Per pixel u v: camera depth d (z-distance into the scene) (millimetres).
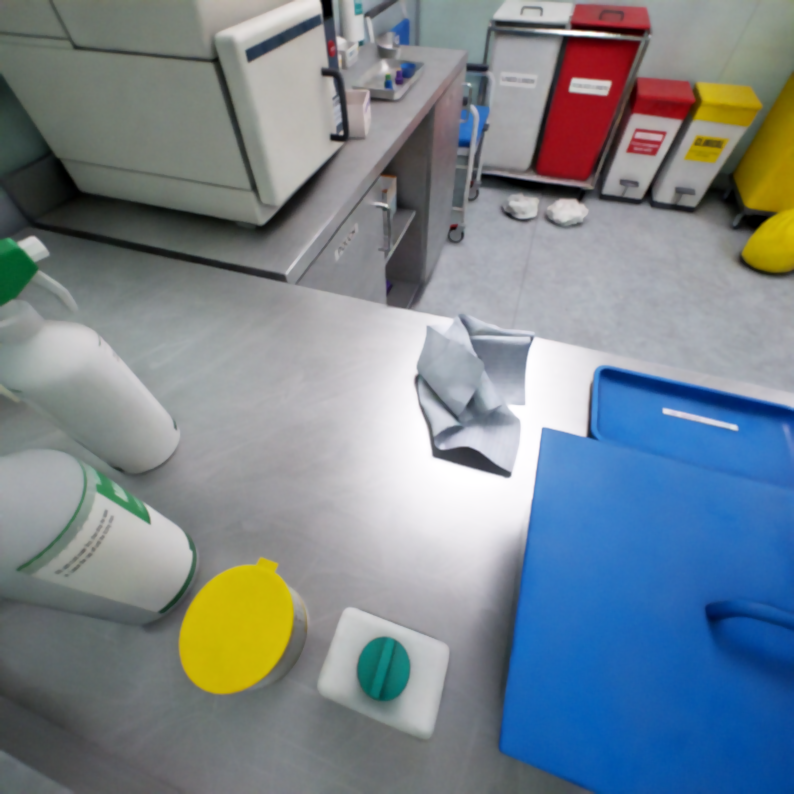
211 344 587
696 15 2115
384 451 476
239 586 324
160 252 752
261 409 515
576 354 569
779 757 223
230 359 569
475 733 320
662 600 271
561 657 252
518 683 244
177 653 355
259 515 430
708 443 475
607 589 275
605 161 2755
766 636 258
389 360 565
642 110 2180
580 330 1866
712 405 508
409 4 2335
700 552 290
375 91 1196
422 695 276
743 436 481
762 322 1889
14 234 772
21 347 319
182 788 302
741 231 2362
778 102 2130
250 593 321
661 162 2533
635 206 2546
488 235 2357
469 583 388
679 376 543
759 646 254
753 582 277
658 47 2252
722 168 2580
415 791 300
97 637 363
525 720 233
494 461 450
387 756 312
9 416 512
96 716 328
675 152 2307
